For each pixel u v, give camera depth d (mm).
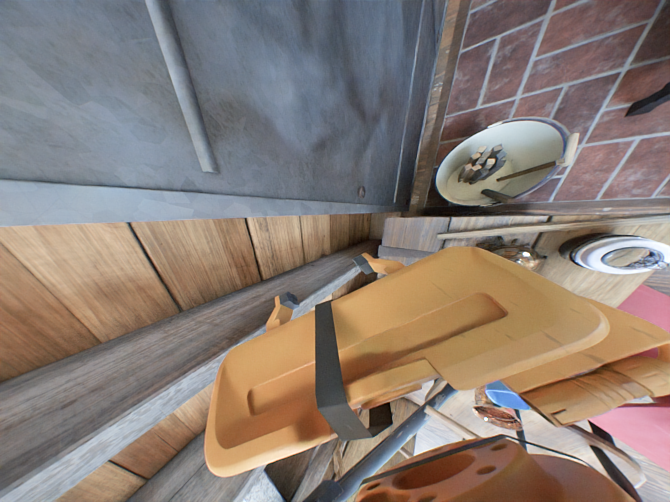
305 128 181
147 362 182
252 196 150
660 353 57
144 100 88
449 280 91
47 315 179
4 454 113
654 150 474
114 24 76
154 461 301
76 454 117
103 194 82
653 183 495
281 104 152
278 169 165
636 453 795
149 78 88
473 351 66
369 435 63
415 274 103
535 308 67
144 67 86
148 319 249
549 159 456
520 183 545
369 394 61
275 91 145
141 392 151
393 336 86
